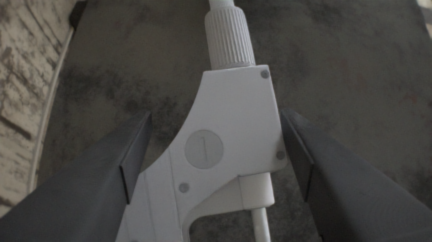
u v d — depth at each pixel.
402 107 0.270
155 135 0.254
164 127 0.257
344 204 0.075
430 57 0.296
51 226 0.064
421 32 0.309
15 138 0.234
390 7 0.320
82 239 0.064
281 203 0.236
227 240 0.225
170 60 0.281
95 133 0.253
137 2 0.308
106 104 0.263
